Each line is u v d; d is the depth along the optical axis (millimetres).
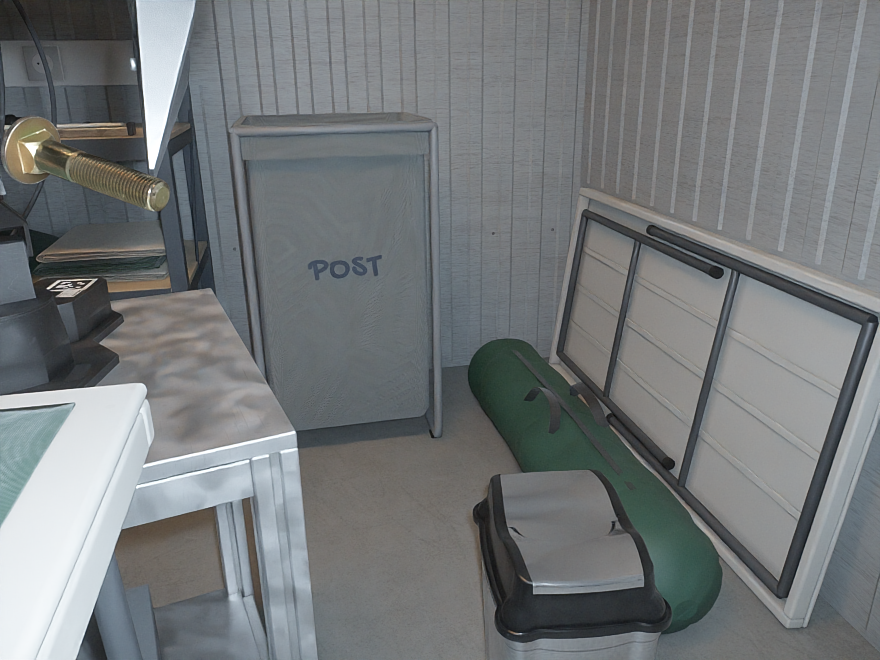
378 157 1609
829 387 1196
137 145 1422
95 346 766
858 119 1136
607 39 1963
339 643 1223
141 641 903
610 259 2000
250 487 596
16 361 652
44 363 671
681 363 1626
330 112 2013
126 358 756
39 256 1532
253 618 1092
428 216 2177
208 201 2018
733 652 1193
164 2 229
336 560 1432
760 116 1361
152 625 929
